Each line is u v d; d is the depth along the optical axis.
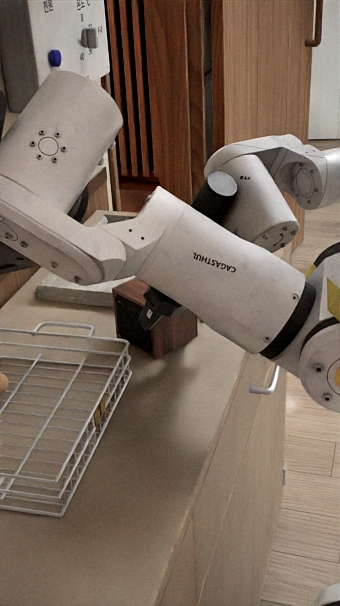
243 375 1.028
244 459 1.114
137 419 0.903
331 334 0.474
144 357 1.024
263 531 1.448
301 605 1.579
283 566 1.672
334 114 4.361
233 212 0.794
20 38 1.074
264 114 2.520
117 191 1.604
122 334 1.054
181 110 2.261
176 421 0.897
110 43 2.954
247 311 0.509
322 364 0.485
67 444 0.868
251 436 1.161
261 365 1.192
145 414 0.911
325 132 4.420
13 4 1.052
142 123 3.079
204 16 2.207
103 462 0.837
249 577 1.309
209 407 0.918
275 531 1.764
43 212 0.478
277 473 1.595
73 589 0.685
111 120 0.520
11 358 1.030
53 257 0.500
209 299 0.513
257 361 1.144
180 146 2.319
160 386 0.962
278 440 1.549
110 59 3.014
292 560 1.686
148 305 0.947
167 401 0.933
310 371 0.490
